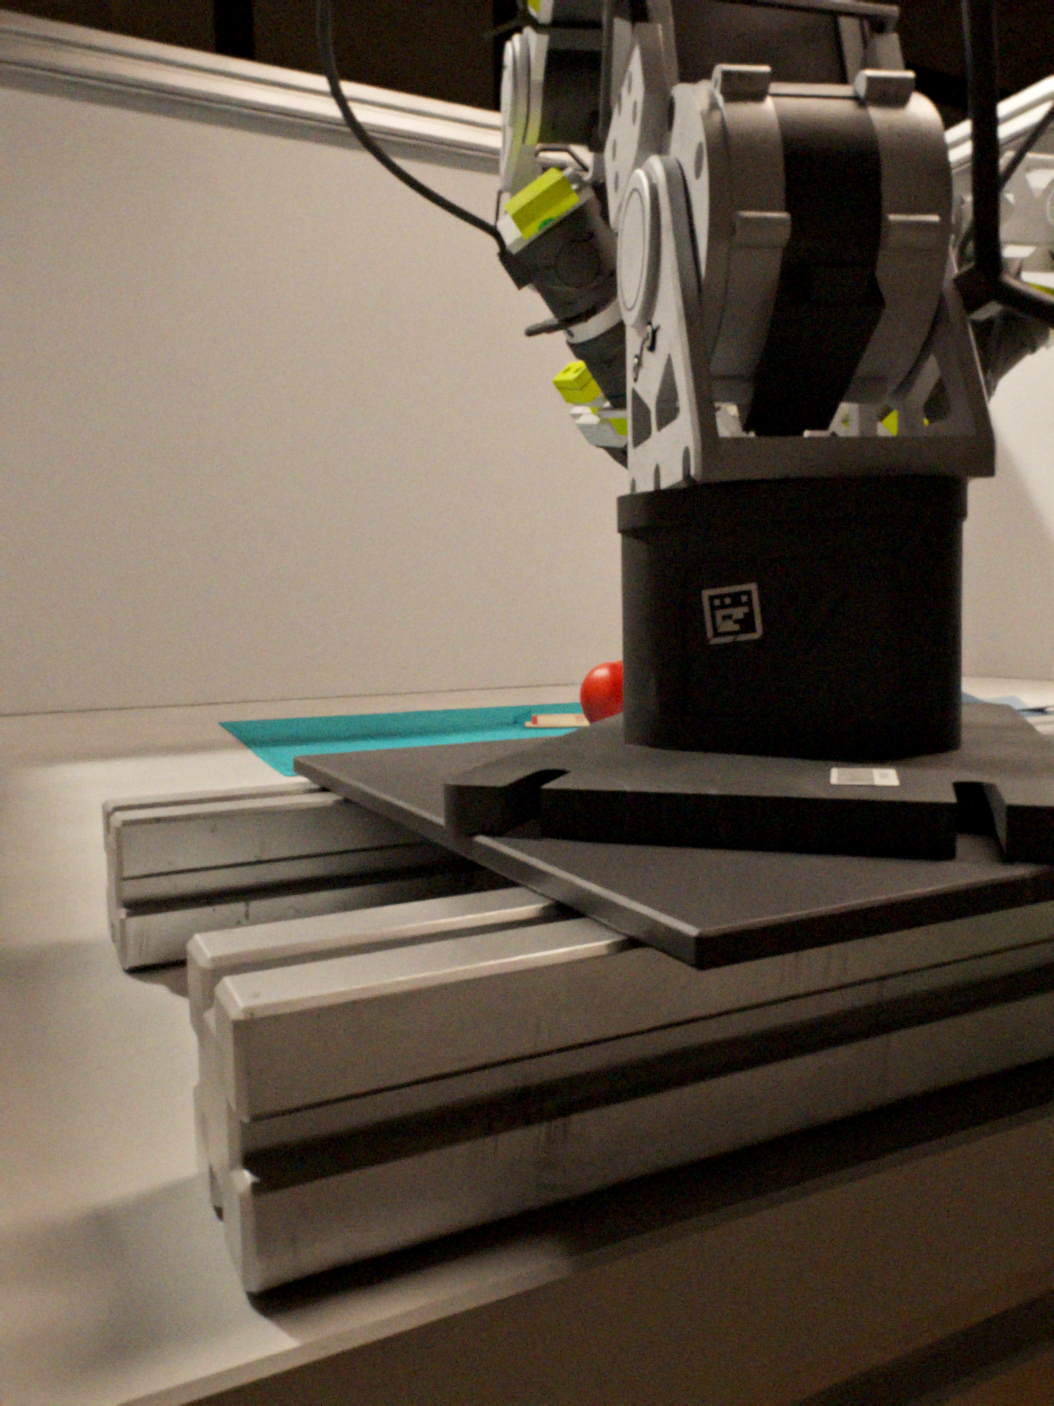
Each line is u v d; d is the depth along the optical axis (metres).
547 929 0.174
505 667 1.338
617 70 0.336
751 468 0.256
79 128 1.092
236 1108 0.142
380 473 1.252
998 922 0.203
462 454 1.297
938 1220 0.183
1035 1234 0.195
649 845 0.207
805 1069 0.184
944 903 0.171
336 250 1.215
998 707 0.364
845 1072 0.188
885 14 0.310
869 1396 0.201
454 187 1.274
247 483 1.185
